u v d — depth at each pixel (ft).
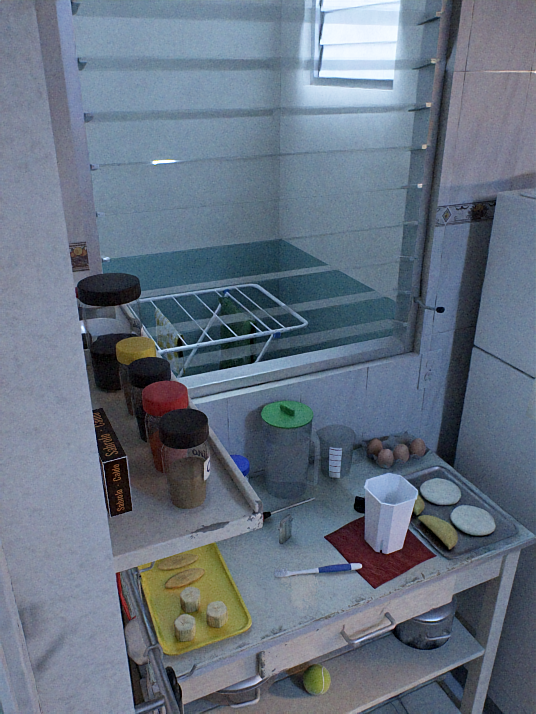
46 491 1.155
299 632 3.855
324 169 7.692
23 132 0.902
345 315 7.864
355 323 7.673
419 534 4.616
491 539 4.554
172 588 4.122
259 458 5.229
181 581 4.141
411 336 5.540
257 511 1.855
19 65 0.867
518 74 4.780
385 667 4.961
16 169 0.918
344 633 4.085
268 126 8.513
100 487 1.201
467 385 5.558
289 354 9.692
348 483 5.174
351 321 7.754
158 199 8.276
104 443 1.846
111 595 1.321
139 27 7.360
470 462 5.712
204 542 1.815
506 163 5.081
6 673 1.093
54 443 1.122
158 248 8.547
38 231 0.966
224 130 8.279
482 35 4.511
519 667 5.597
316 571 4.243
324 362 5.237
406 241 5.252
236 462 4.885
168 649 3.688
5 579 1.077
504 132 4.946
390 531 4.296
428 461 5.463
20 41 0.856
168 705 1.982
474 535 4.581
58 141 3.609
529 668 5.476
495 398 5.258
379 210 6.770
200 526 1.813
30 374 1.052
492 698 6.049
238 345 8.192
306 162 8.082
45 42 3.385
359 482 5.187
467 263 5.340
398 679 4.865
